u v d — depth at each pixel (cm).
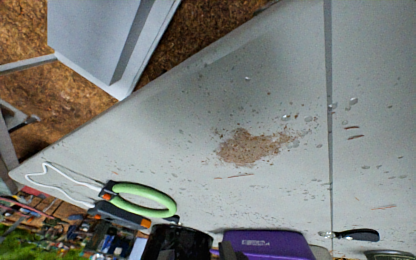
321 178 14.8
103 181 24.1
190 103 10.8
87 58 60.0
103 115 13.6
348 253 32.5
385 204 16.4
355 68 7.7
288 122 10.7
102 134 15.1
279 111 10.2
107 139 15.6
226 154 14.2
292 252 24.2
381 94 8.4
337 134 10.8
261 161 14.3
